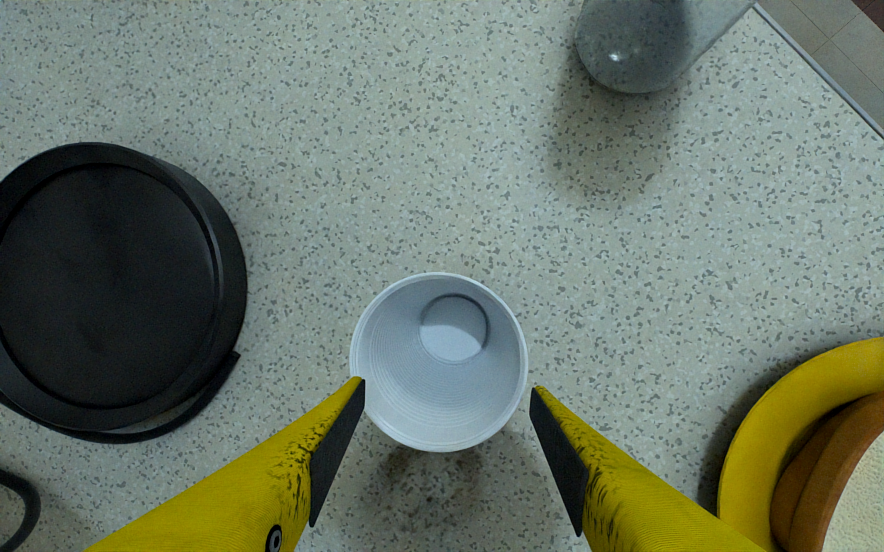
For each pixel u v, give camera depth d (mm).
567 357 211
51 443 240
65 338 221
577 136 210
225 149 229
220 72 229
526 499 214
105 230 219
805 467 186
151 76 233
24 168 216
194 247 214
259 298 227
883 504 168
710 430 205
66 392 221
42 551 241
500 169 214
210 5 229
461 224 216
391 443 221
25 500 228
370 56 220
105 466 237
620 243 208
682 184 205
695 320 205
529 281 213
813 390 187
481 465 216
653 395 207
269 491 59
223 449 230
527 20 212
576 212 210
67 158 217
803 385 187
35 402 219
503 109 214
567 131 211
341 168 222
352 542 223
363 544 223
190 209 213
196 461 232
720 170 204
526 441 214
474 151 215
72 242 220
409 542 220
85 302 220
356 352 138
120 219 218
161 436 234
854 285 198
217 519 52
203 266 213
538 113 212
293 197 225
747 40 202
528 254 213
